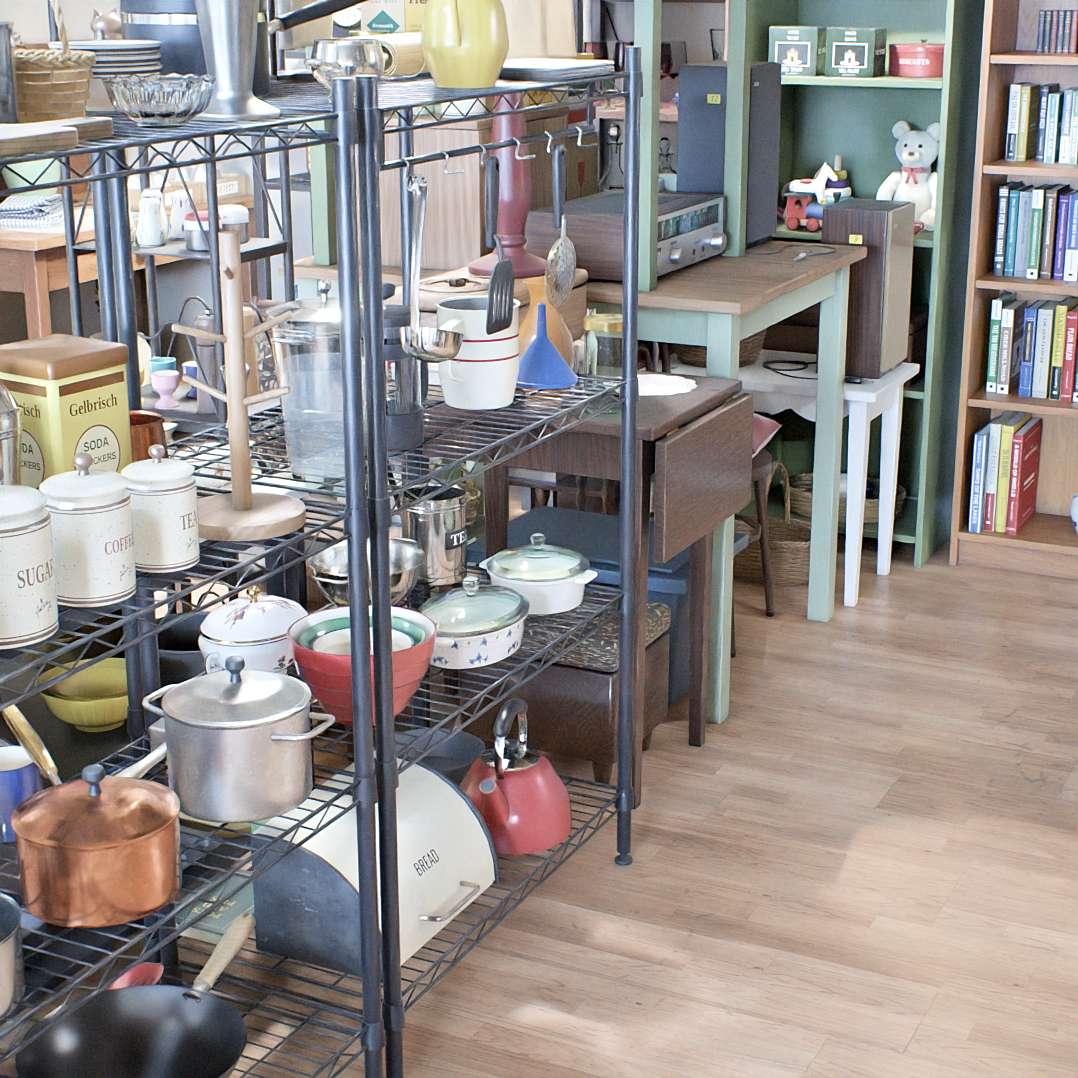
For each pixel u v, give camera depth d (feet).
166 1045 8.024
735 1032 9.149
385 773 8.169
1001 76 15.282
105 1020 8.037
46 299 16.585
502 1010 9.342
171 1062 7.975
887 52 16.120
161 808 6.930
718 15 16.731
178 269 20.101
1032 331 15.555
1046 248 15.367
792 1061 8.910
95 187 8.032
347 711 8.472
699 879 10.656
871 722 12.819
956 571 15.932
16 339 18.843
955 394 16.329
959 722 12.817
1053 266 15.481
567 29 11.305
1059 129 15.277
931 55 15.245
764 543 14.644
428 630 8.725
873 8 16.074
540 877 9.858
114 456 7.345
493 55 8.466
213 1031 7.974
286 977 9.645
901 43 16.047
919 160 15.591
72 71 7.062
